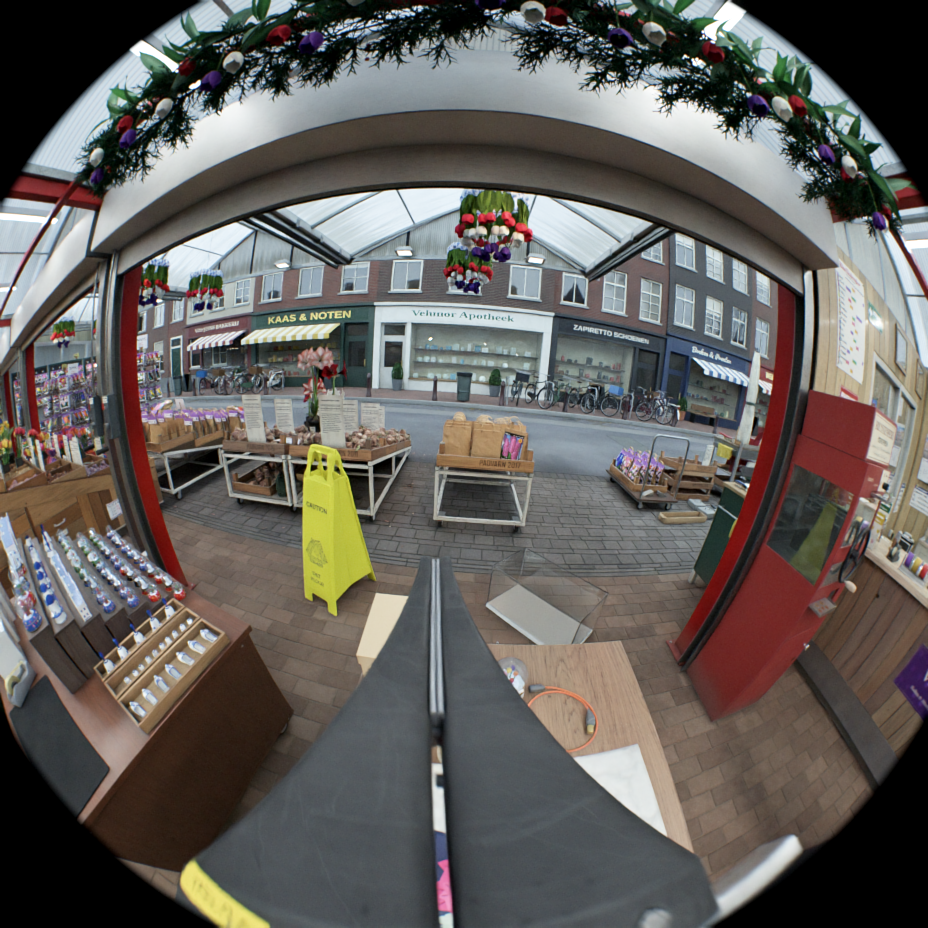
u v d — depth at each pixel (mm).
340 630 1486
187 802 231
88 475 1278
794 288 607
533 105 410
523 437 2387
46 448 1130
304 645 1334
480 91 400
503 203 1479
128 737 207
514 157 596
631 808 203
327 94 388
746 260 631
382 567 2083
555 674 476
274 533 2279
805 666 820
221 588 1556
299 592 1708
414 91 401
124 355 901
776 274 606
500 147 586
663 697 1069
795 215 386
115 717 225
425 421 6945
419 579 82
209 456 3798
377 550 2271
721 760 613
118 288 729
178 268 2821
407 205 2745
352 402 2746
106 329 713
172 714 344
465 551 2366
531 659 513
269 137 431
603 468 4610
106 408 813
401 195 2492
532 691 436
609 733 343
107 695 258
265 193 627
